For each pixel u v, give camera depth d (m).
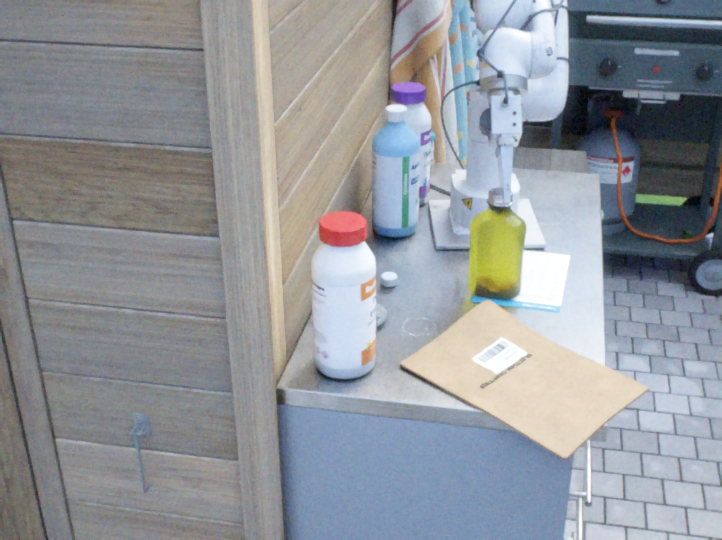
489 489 1.411
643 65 3.053
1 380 1.468
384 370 1.439
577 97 3.599
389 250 1.782
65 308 1.384
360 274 1.340
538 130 3.817
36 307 1.394
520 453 1.370
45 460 1.530
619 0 3.040
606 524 2.403
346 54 1.694
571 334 1.524
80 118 1.235
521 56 1.544
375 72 1.981
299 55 1.386
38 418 1.490
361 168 1.924
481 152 1.760
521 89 1.552
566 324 1.550
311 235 1.558
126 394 1.437
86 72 1.203
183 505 1.522
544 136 3.823
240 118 1.178
